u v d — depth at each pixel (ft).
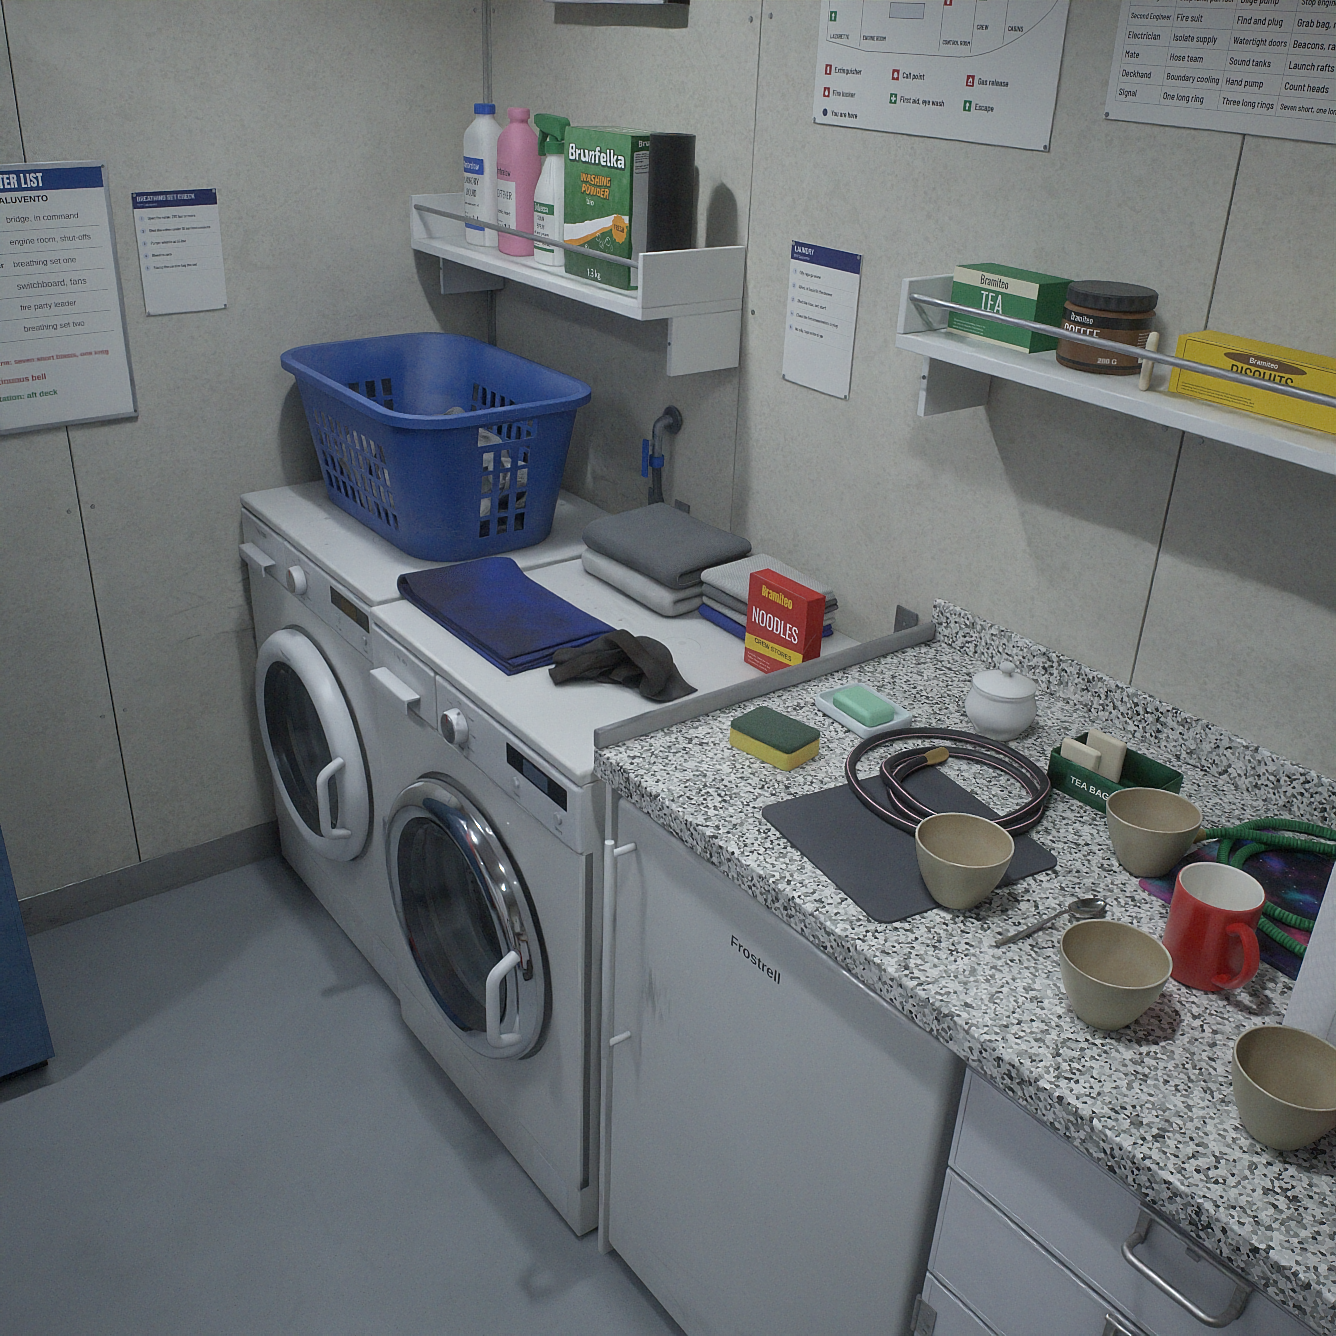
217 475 8.348
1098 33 4.920
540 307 8.587
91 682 8.357
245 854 9.541
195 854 9.285
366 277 8.445
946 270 5.802
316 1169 7.081
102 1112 7.372
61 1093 7.485
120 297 7.547
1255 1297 3.331
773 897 4.530
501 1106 7.107
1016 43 5.207
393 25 7.921
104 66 7.056
